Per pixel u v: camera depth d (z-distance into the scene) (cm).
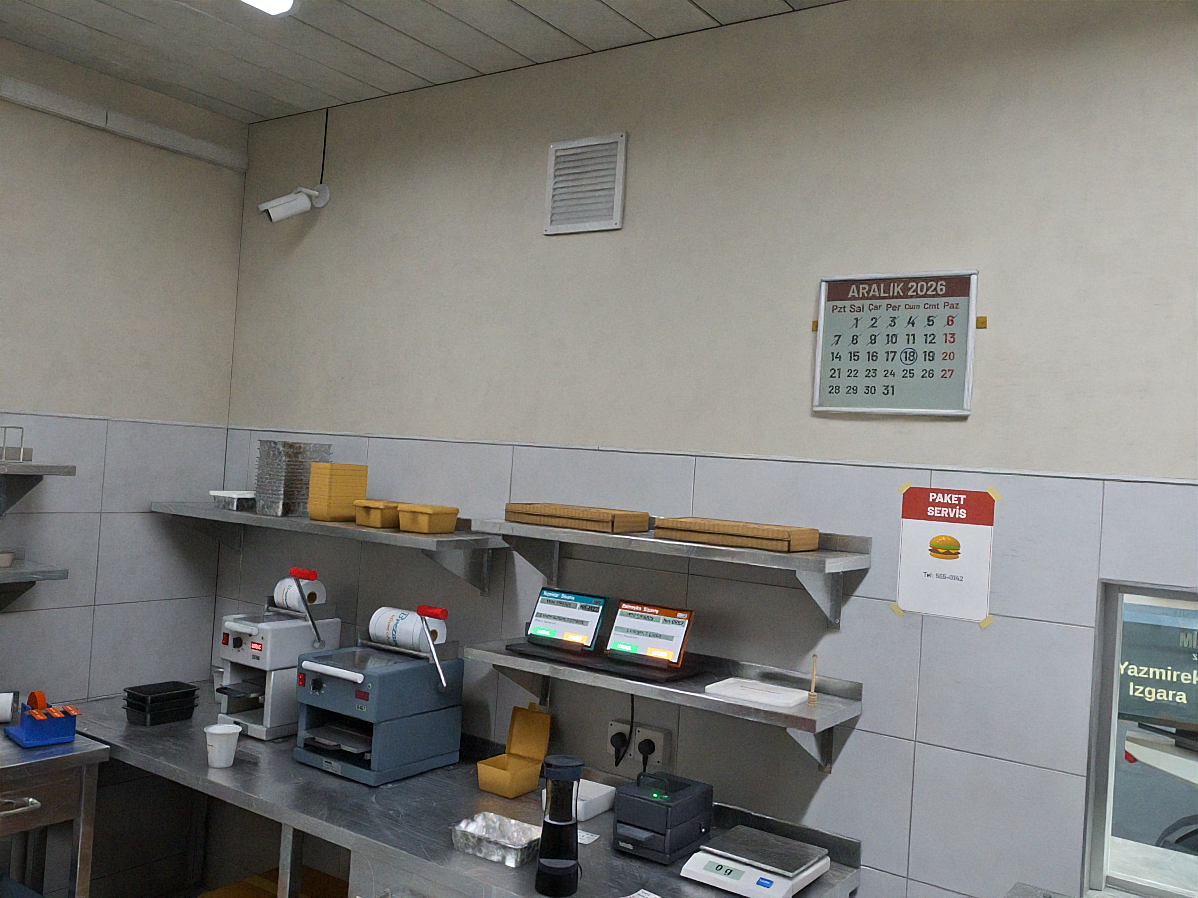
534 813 258.0
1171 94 209.6
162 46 308.6
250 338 373.3
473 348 312.5
